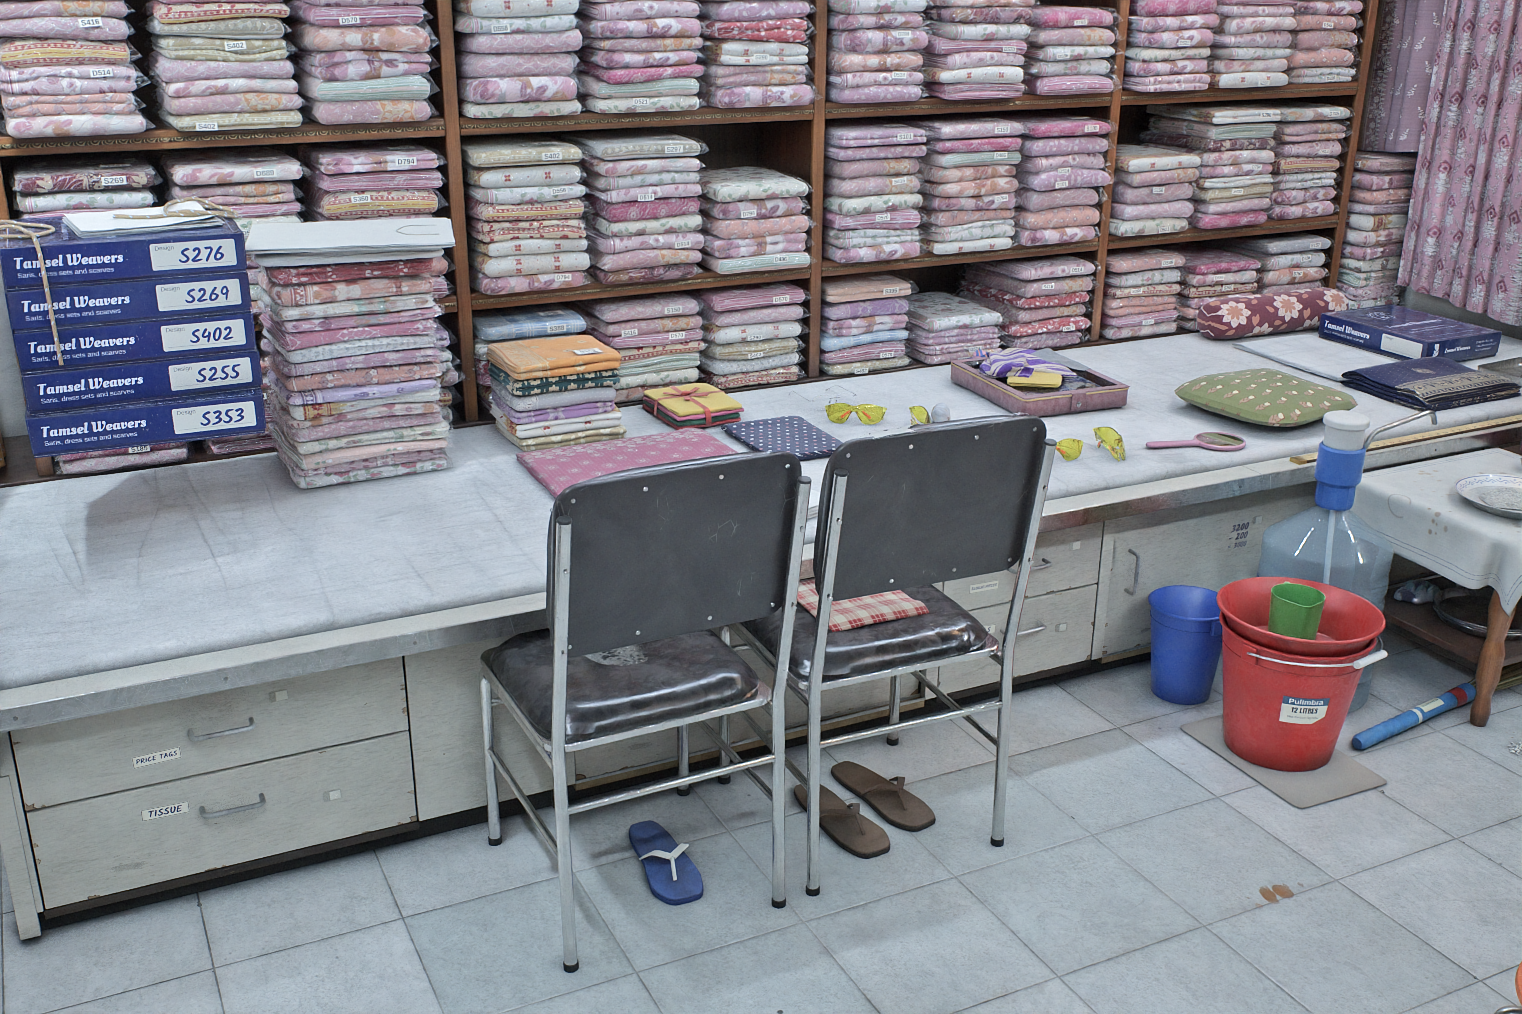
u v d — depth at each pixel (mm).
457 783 2700
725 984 2362
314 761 2560
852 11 3507
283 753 2530
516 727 2717
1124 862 2688
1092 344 4201
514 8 3159
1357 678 2918
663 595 2229
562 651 2156
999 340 4052
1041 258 4137
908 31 3590
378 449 3052
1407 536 3207
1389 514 3243
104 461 3102
